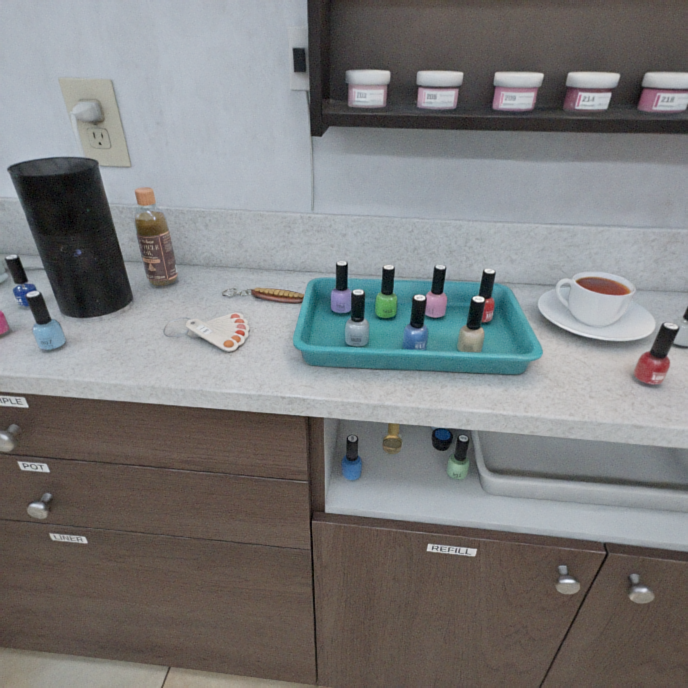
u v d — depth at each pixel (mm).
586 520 672
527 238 752
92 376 572
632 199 722
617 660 780
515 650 800
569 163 704
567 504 694
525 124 597
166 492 677
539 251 762
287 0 636
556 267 773
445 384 566
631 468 749
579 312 657
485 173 724
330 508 687
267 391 551
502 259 775
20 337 642
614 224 744
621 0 589
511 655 810
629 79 631
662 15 593
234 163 757
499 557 673
